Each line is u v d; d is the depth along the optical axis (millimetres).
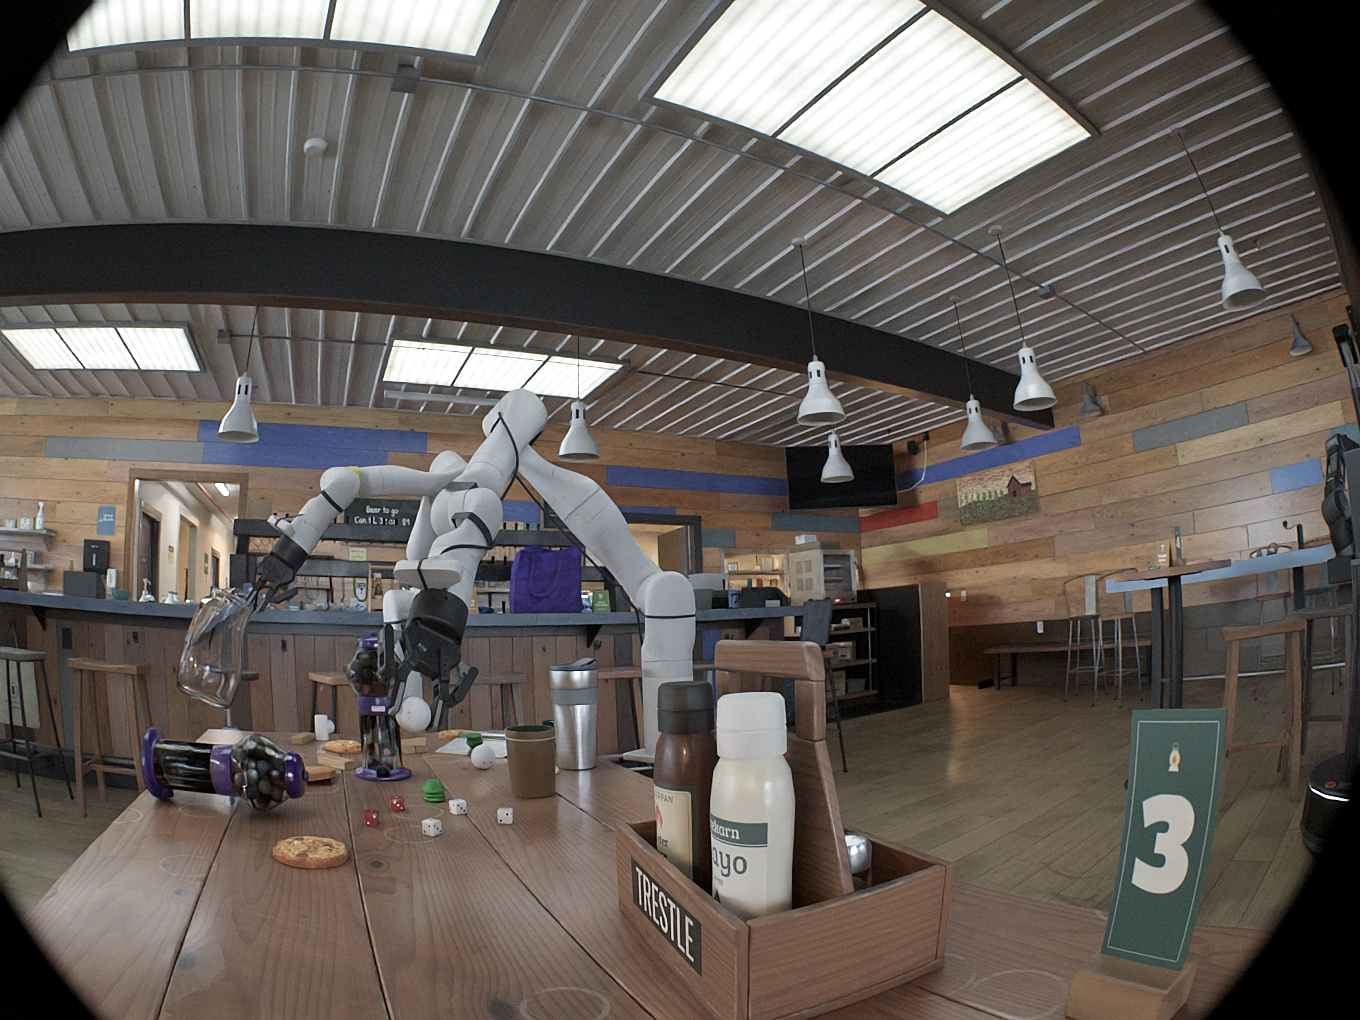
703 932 354
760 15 2068
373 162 2891
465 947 430
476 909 509
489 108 2624
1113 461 5684
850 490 7980
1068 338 5175
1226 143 2162
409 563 816
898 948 344
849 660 6850
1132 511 5465
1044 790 2778
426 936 442
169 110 2070
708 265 4260
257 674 2618
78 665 2182
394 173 3017
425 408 6688
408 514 6530
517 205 3463
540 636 3890
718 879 381
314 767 952
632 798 920
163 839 532
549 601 3784
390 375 5595
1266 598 3306
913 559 8243
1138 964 228
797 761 413
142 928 328
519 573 3767
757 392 6633
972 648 7274
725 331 4495
